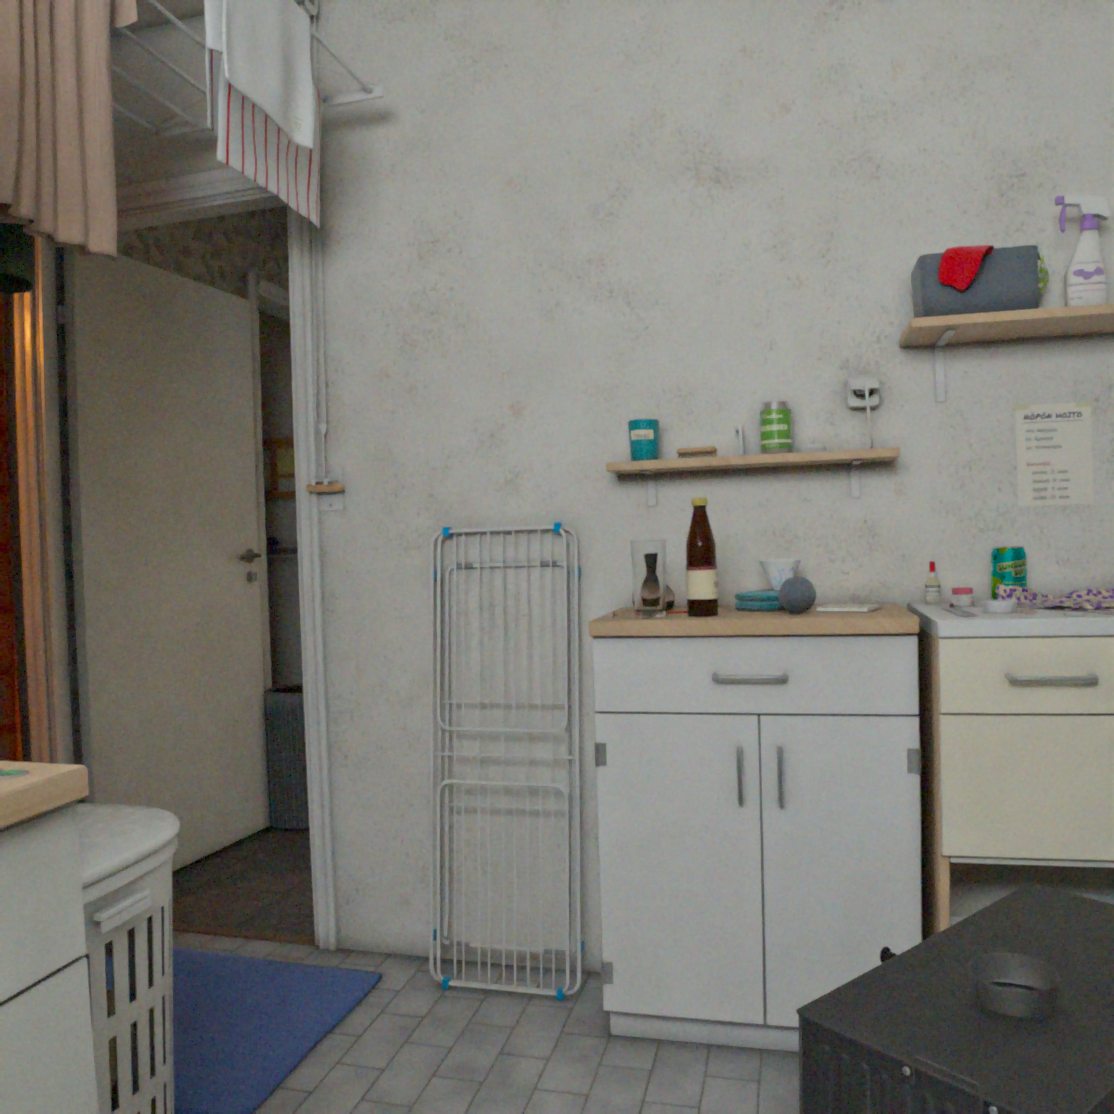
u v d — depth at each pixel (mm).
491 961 2194
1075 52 1824
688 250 2036
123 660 2691
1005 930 1293
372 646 2252
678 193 2038
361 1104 1632
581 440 2108
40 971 668
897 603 1942
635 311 2069
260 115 1776
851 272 1949
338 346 2257
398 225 2210
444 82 2172
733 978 1721
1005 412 1879
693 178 2029
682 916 1743
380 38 2211
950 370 1904
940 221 1901
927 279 1755
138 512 2763
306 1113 1607
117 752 2657
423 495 2209
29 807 651
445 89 2171
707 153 2020
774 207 1986
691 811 1734
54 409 2540
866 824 1653
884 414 1940
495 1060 1771
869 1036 1034
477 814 2194
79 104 1309
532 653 2149
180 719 2908
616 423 2086
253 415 3297
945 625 1528
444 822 2216
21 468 2491
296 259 2268
